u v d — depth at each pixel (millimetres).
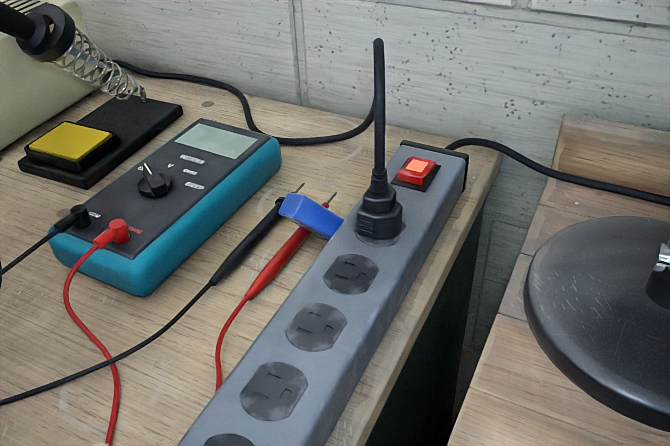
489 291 650
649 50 435
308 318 337
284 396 299
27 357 369
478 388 340
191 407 337
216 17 597
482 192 485
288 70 596
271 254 434
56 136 527
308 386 303
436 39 505
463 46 497
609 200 467
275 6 558
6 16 429
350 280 359
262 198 487
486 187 496
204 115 597
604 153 465
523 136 521
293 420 288
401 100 556
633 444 310
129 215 416
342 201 479
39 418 336
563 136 472
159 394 345
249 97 623
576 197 472
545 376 344
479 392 337
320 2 534
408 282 387
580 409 327
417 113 557
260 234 438
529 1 455
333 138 540
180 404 339
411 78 538
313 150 539
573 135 468
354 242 387
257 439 281
